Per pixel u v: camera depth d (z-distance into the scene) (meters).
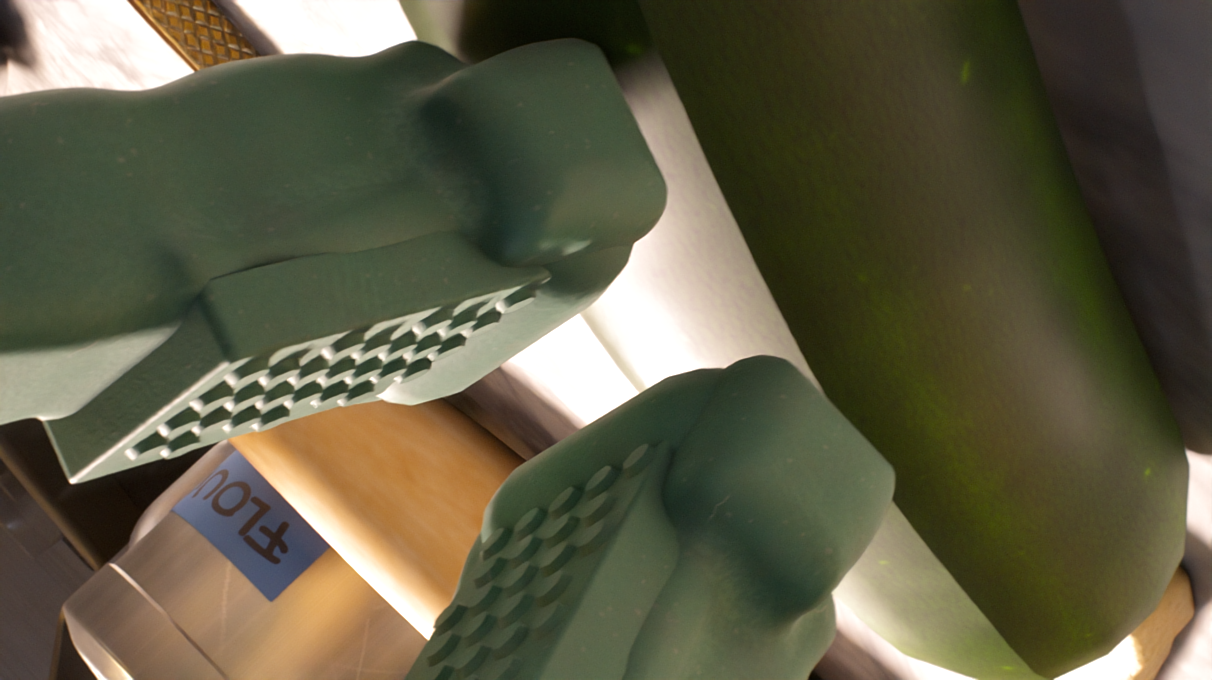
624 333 0.201
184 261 0.148
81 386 0.155
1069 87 0.221
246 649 0.556
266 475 0.521
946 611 0.229
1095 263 0.214
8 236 0.143
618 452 0.174
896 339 0.194
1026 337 0.202
